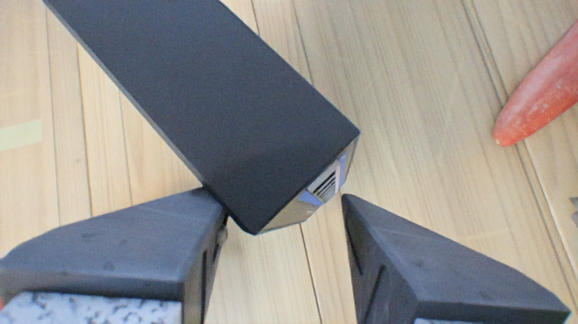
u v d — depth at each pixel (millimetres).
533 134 194
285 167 78
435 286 52
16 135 237
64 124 234
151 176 219
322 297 191
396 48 214
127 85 87
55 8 95
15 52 251
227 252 203
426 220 192
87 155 229
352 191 201
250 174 79
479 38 208
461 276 56
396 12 219
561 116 193
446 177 195
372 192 199
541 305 51
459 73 206
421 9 217
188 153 82
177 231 60
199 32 88
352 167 203
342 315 188
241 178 79
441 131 200
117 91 234
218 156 80
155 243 54
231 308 197
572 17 203
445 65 208
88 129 231
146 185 218
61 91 240
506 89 201
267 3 232
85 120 233
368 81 212
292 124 80
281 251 199
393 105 207
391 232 75
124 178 221
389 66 212
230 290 199
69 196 223
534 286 56
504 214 187
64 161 229
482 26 210
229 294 198
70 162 228
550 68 174
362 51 216
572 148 189
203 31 87
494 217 188
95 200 221
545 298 53
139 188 218
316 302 192
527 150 194
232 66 84
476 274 58
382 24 218
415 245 69
